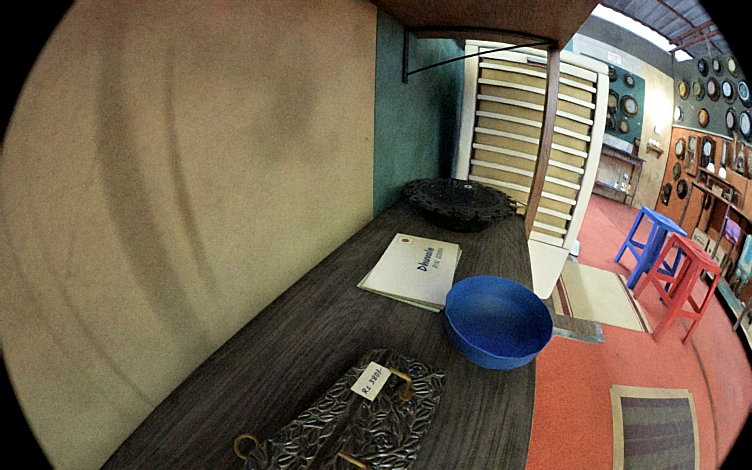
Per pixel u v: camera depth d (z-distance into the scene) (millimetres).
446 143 939
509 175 663
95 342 79
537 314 218
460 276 326
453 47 740
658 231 717
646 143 1978
